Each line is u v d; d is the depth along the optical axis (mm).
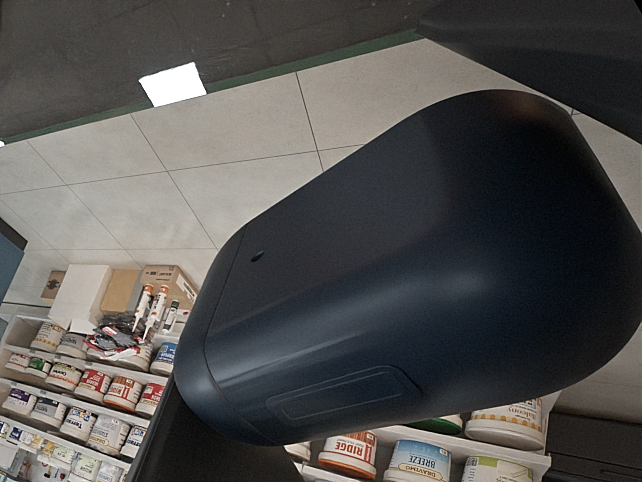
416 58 1163
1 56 299
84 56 274
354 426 58
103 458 3436
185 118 1633
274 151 1620
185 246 2465
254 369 60
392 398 51
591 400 2368
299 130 1497
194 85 264
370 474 2521
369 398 53
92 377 3915
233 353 62
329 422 59
